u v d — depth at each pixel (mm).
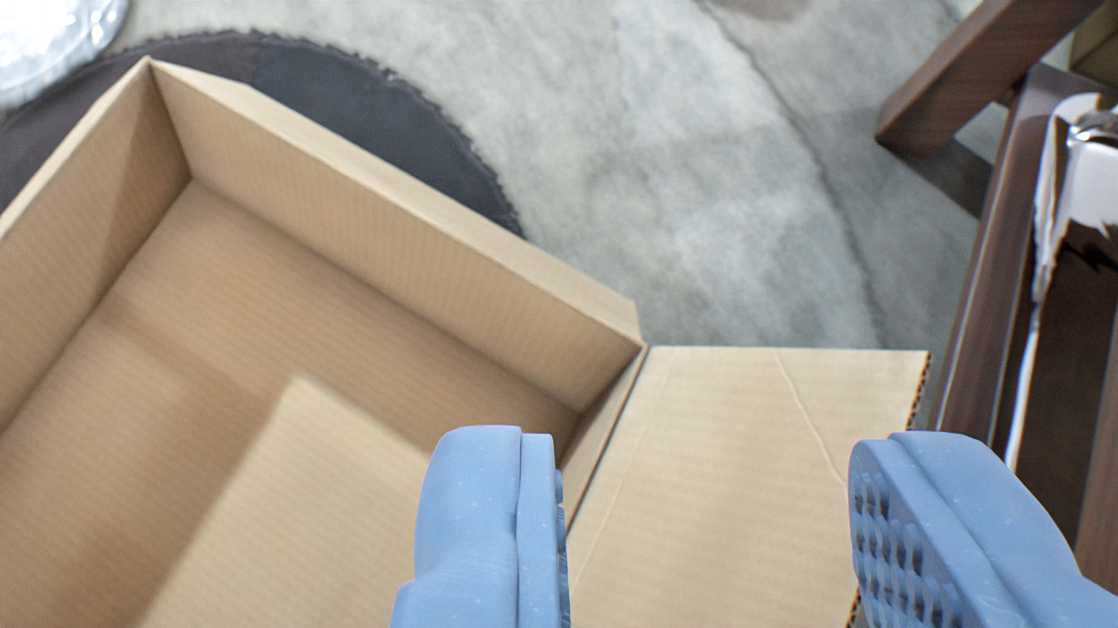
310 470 758
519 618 80
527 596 82
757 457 470
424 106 925
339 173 667
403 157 898
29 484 756
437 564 87
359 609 710
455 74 942
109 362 803
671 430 533
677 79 936
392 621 80
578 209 869
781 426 471
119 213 784
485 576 84
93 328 817
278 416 779
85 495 751
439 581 84
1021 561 82
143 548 732
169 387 792
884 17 968
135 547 733
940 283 831
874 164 888
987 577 80
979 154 891
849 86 929
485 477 100
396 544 731
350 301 826
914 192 873
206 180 867
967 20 785
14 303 696
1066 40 951
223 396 788
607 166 890
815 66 941
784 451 459
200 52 959
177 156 833
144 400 787
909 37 956
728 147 898
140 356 805
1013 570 80
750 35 960
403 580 719
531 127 912
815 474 436
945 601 81
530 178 885
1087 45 915
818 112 915
